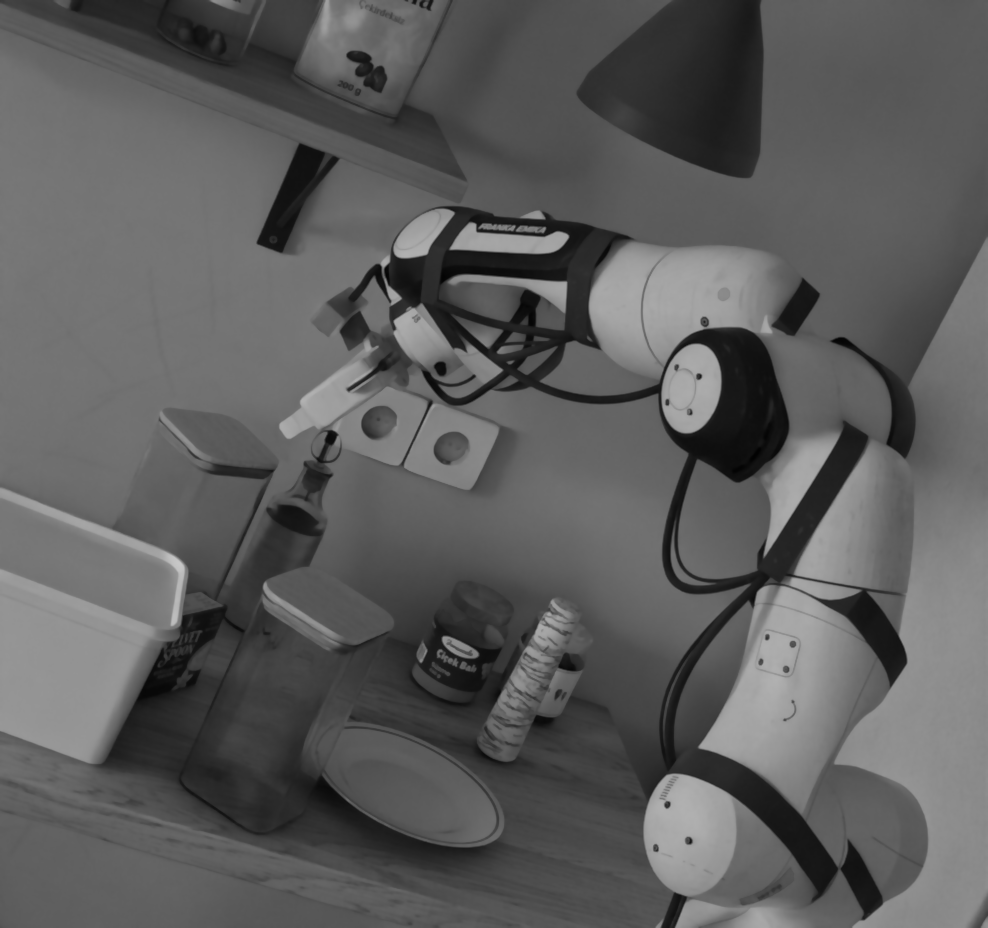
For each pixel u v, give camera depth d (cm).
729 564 275.0
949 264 264.6
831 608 182.5
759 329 195.7
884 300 265.0
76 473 258.0
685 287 198.7
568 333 208.1
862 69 254.0
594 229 208.0
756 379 186.0
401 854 228.8
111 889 279.0
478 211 220.1
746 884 179.8
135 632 213.4
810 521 183.4
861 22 252.0
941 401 254.6
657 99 210.2
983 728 227.2
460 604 259.6
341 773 235.2
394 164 226.8
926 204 261.3
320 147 225.0
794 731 181.8
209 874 280.3
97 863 277.3
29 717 217.3
